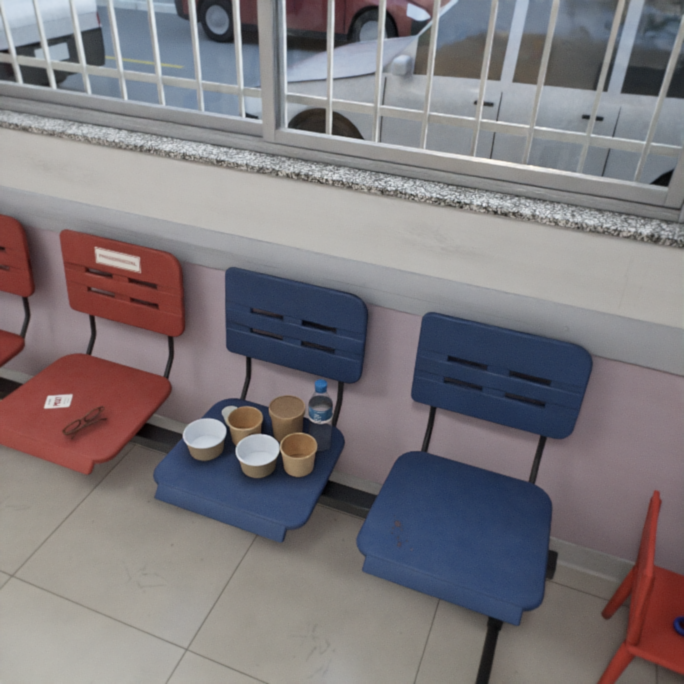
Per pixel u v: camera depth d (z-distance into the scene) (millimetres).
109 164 1854
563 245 1497
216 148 1755
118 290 1989
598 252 1476
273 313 1928
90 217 1975
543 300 1583
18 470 2273
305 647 1779
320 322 1775
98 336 2280
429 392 1747
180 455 1762
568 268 1522
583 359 1552
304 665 1738
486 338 1618
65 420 1861
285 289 1769
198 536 2069
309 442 1742
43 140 1896
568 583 1971
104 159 1851
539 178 1519
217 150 1742
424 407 1909
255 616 1849
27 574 1937
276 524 1591
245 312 1854
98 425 1848
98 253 1952
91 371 2049
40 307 2312
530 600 1435
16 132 1917
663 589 1652
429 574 1484
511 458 1892
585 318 1560
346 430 2079
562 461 1830
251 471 1688
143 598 1884
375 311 1789
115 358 2311
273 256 1801
